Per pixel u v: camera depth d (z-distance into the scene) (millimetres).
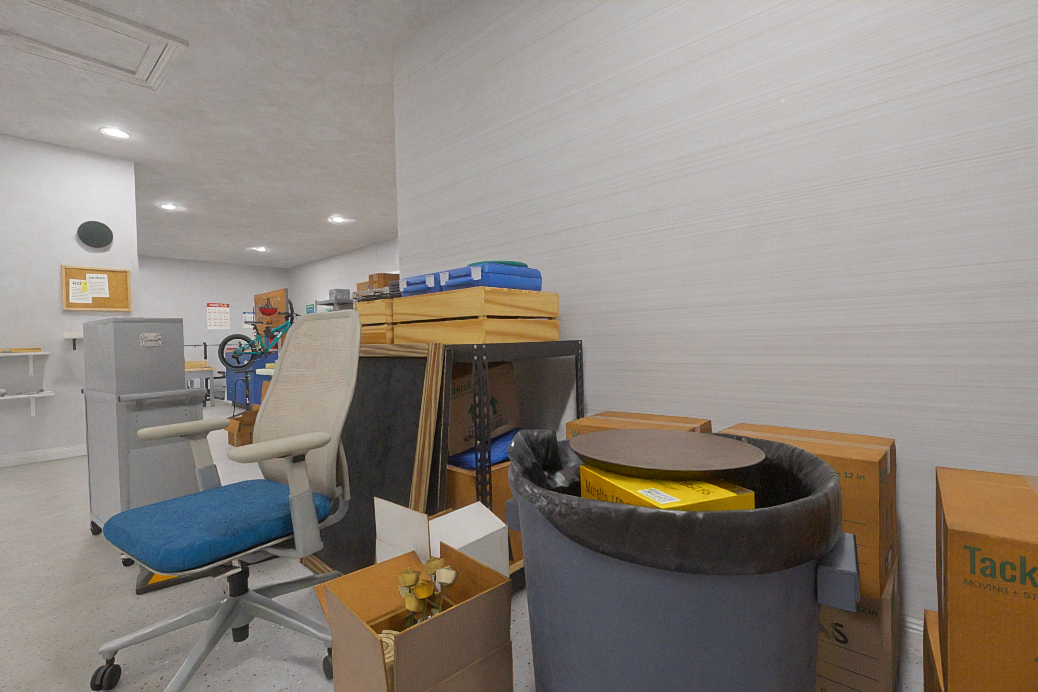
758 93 1589
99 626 1603
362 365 1971
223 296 10250
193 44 2847
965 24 1248
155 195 5626
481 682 897
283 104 3596
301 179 5241
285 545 1369
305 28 2737
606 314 2008
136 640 1332
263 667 1379
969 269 1260
